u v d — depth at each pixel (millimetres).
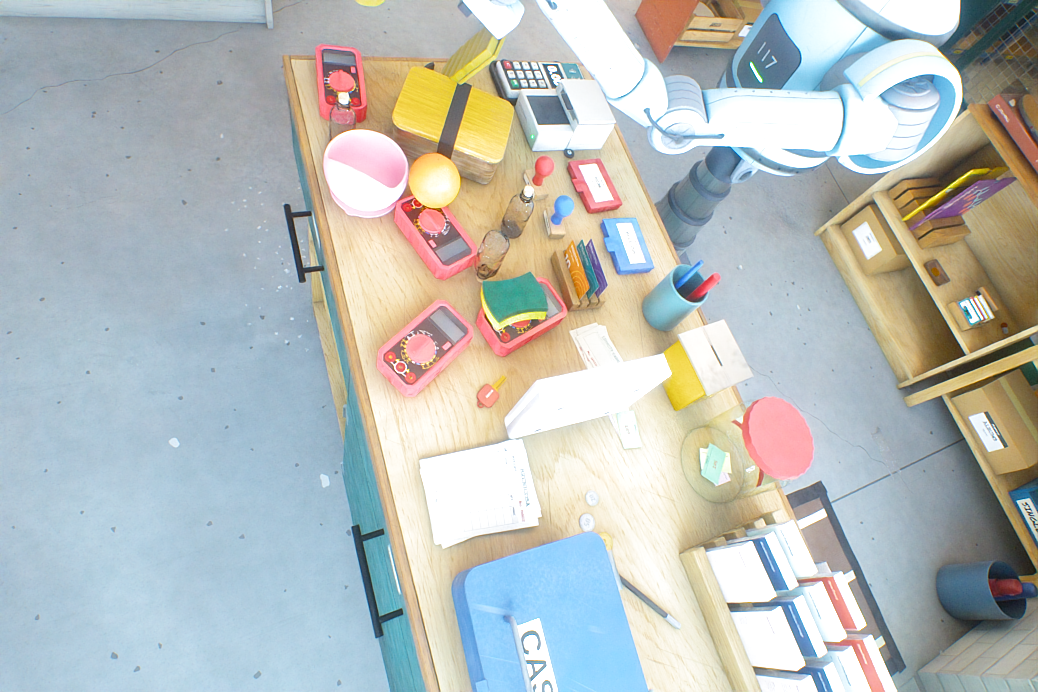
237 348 1581
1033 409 2229
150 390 1465
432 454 733
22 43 1734
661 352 924
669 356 863
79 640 1216
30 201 1553
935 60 867
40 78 1708
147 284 1570
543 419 719
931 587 2047
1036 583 2049
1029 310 2299
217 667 1279
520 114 1022
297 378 1603
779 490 890
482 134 891
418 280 830
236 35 2020
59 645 1201
